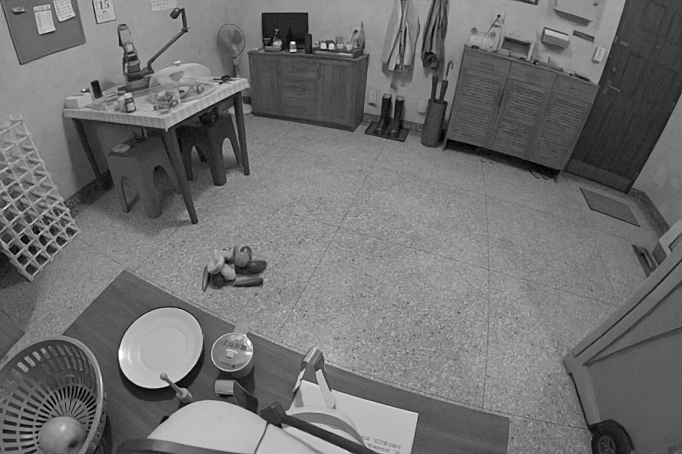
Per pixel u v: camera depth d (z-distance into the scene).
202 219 1.919
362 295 1.503
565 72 1.973
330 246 1.763
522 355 1.218
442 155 2.700
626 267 1.627
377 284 1.558
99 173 2.076
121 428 0.393
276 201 2.080
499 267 1.650
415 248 1.764
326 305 1.454
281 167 2.430
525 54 2.112
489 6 2.061
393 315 1.414
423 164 2.545
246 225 1.884
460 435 0.411
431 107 2.572
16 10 1.087
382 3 2.402
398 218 1.972
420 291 1.524
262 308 1.428
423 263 1.673
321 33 2.795
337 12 2.600
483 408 1.047
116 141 2.235
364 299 1.485
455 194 2.212
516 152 2.449
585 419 0.938
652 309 0.730
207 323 0.570
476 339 1.300
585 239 1.852
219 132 2.047
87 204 2.030
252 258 1.674
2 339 1.033
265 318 1.387
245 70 3.374
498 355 1.229
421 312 1.425
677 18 1.317
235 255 1.547
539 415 0.991
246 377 0.491
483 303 1.458
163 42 2.322
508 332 1.318
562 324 1.329
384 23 2.519
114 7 1.737
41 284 1.419
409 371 1.195
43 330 1.199
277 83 2.914
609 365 0.900
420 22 2.392
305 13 2.557
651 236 1.898
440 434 0.416
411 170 2.455
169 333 0.538
